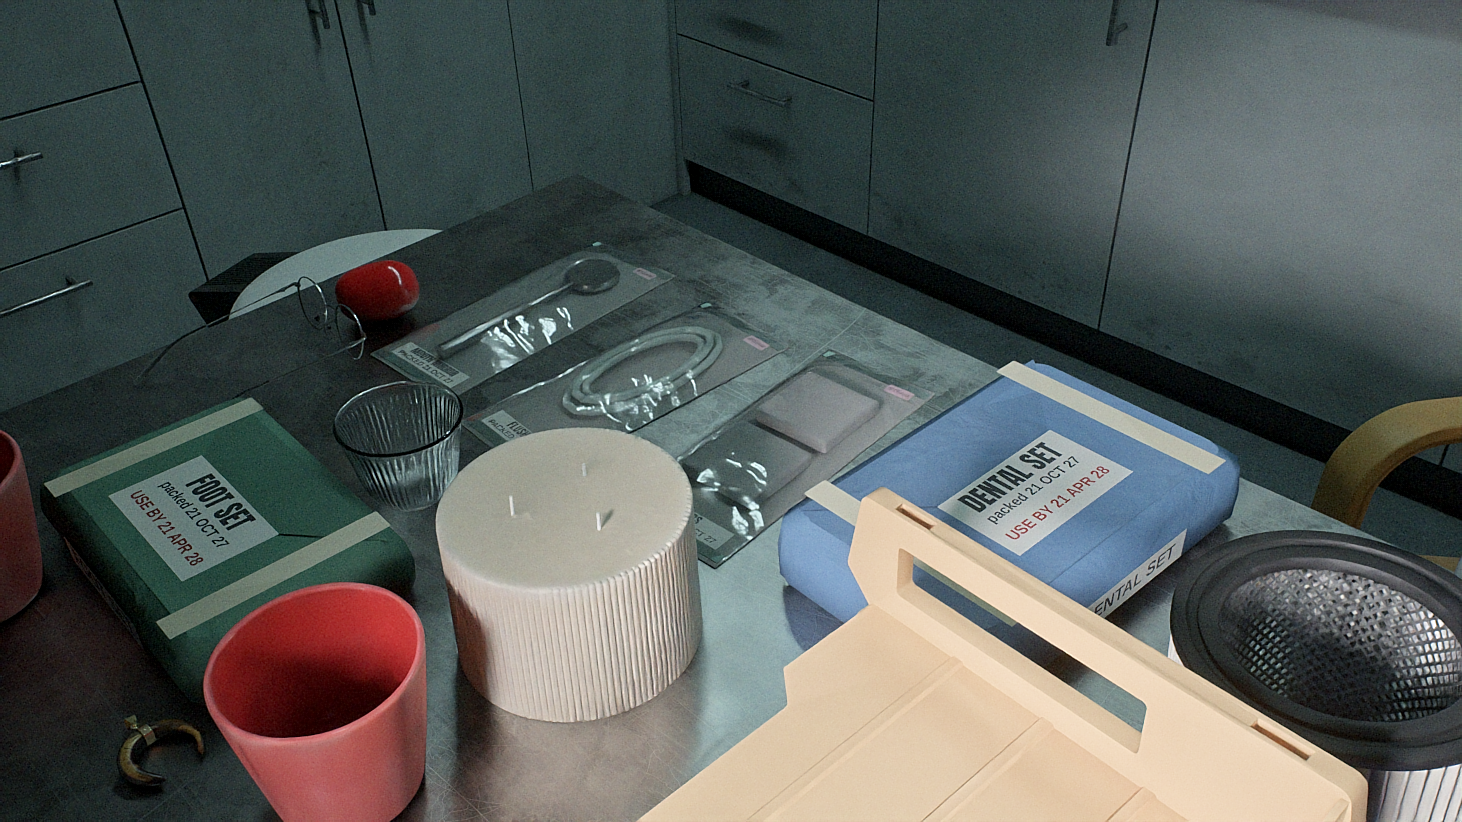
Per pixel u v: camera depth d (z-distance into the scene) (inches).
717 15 113.86
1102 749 23.88
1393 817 23.50
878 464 33.08
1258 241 86.78
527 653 28.82
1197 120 86.15
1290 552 26.42
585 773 28.74
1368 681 27.41
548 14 109.38
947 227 105.15
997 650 25.28
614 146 120.33
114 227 91.66
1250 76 82.54
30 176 86.77
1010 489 32.02
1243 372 91.77
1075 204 95.48
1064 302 100.01
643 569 28.15
